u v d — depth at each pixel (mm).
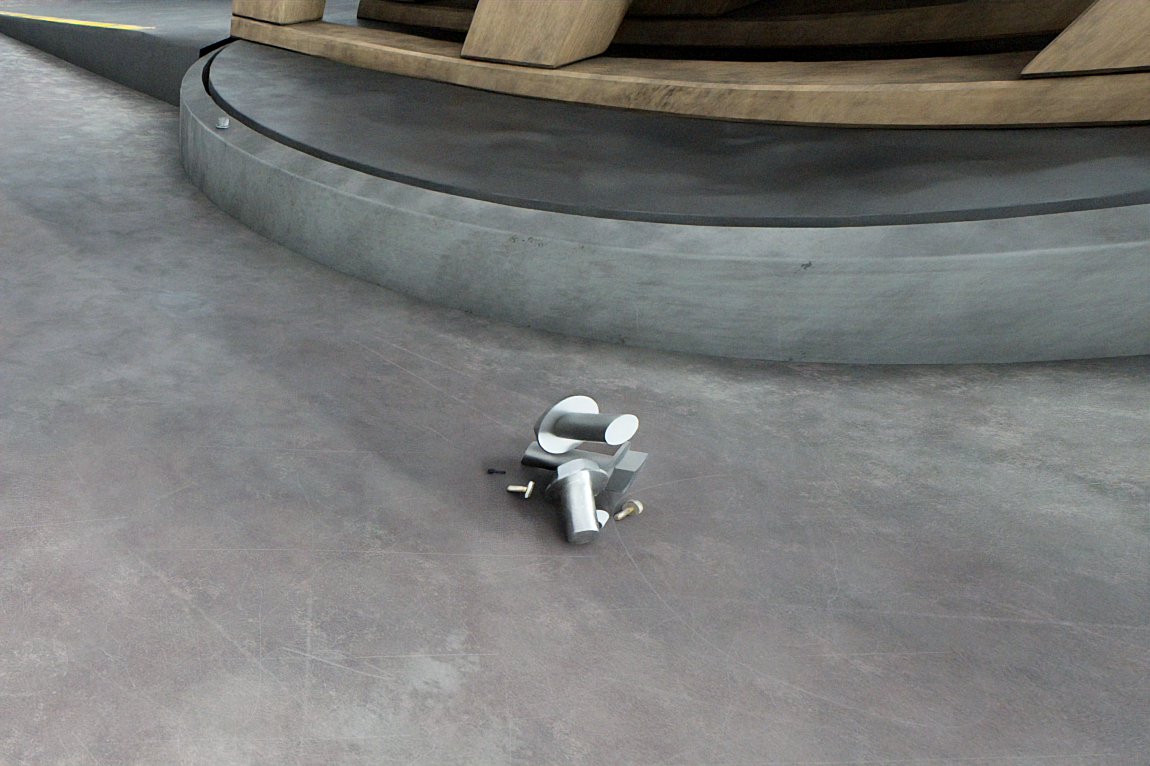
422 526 349
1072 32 484
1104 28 478
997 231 416
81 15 1403
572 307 494
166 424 417
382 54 821
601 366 472
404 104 714
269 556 331
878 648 292
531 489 359
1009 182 444
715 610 307
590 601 311
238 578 319
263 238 660
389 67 819
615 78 647
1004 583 318
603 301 482
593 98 664
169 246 642
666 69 648
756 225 452
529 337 506
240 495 366
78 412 426
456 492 370
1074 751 259
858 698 273
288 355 486
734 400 436
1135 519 345
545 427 358
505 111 678
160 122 987
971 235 417
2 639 290
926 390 434
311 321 527
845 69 581
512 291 509
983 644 293
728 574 324
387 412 430
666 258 450
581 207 484
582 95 670
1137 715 270
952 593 314
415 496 367
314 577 320
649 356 481
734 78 603
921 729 264
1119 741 263
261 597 310
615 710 267
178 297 558
